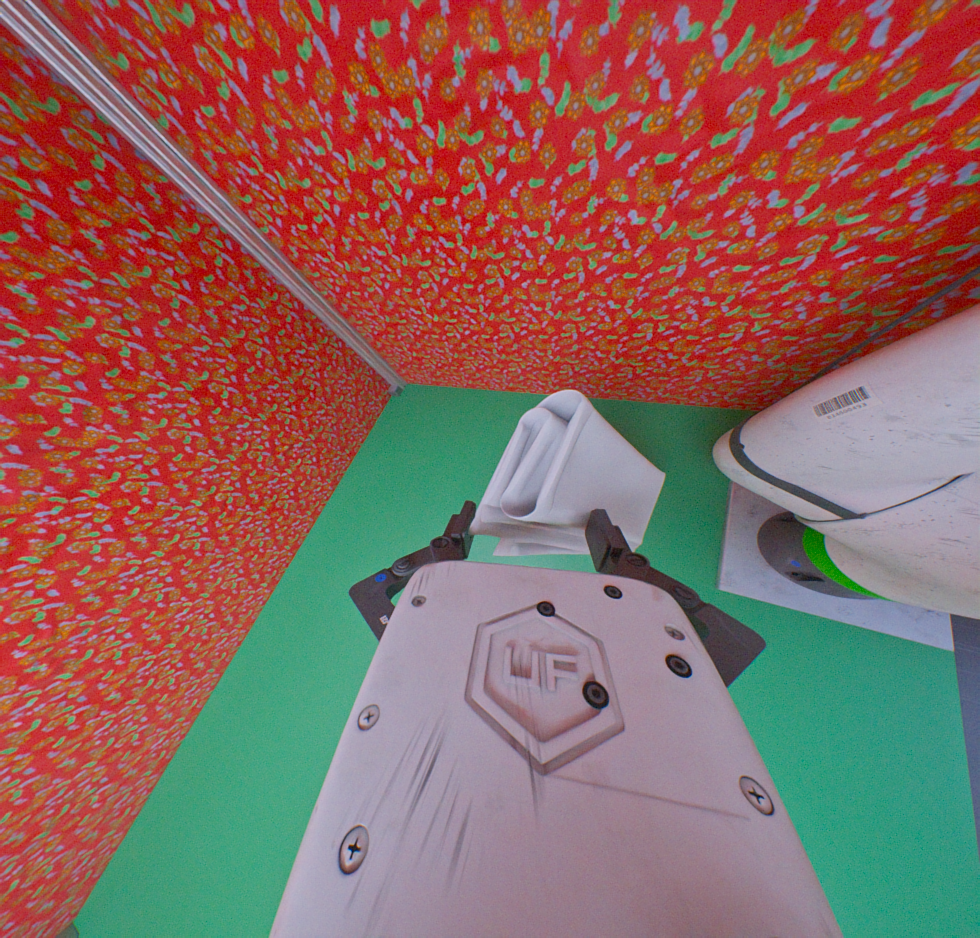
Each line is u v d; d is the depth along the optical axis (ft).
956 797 0.932
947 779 0.950
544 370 1.744
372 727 0.204
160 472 1.225
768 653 1.187
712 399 1.613
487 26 0.575
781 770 1.049
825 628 1.174
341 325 1.710
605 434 0.534
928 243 0.734
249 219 1.177
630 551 0.422
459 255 1.106
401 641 0.264
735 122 0.618
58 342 0.908
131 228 0.971
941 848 0.901
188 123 0.885
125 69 0.790
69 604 1.097
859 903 0.897
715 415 1.661
